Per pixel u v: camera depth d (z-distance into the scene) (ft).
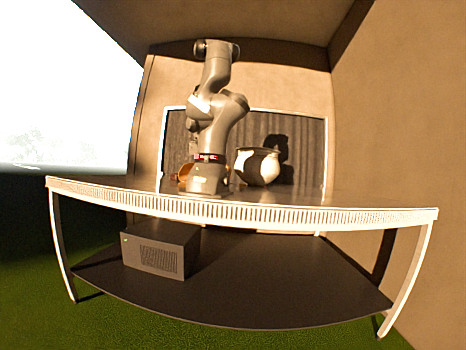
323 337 1.828
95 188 1.498
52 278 2.090
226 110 1.789
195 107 1.890
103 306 2.090
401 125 2.333
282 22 4.573
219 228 6.006
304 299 2.192
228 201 1.461
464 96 0.779
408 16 1.213
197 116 1.966
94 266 2.346
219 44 1.718
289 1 3.473
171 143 5.940
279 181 5.606
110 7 3.217
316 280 2.717
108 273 2.299
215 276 2.903
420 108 1.727
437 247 1.245
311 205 1.462
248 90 5.811
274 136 5.604
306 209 1.309
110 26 4.211
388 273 2.233
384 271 2.373
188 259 2.889
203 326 2.263
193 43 5.972
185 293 2.291
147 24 4.668
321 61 5.486
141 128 6.233
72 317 1.478
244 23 4.916
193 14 4.446
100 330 1.522
